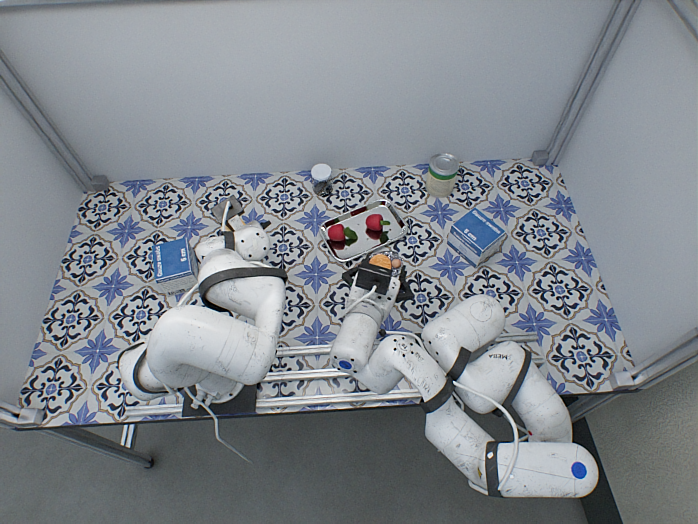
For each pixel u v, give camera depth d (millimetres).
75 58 1171
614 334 1241
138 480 1810
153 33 1127
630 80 1144
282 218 1466
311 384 1187
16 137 1231
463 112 1393
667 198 1038
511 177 1535
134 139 1410
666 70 1016
